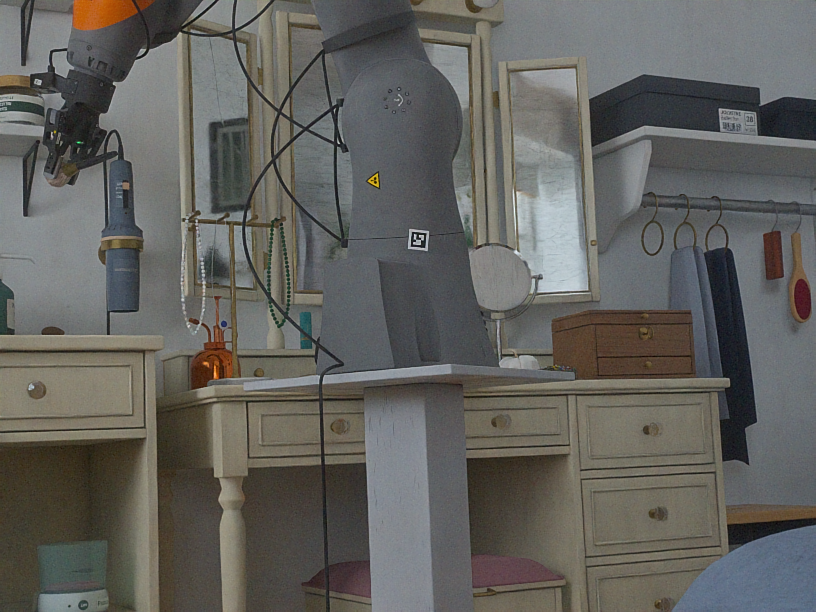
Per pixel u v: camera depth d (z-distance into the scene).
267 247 2.450
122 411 1.943
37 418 1.888
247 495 2.454
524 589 2.306
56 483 2.272
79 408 1.916
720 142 2.763
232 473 1.968
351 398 2.071
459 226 1.749
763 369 3.050
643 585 2.277
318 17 1.824
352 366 1.662
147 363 1.967
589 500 2.249
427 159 1.703
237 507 1.973
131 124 2.442
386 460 1.726
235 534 1.960
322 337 1.693
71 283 2.356
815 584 0.967
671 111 2.726
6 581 2.217
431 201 1.710
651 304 2.929
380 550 1.722
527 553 2.369
